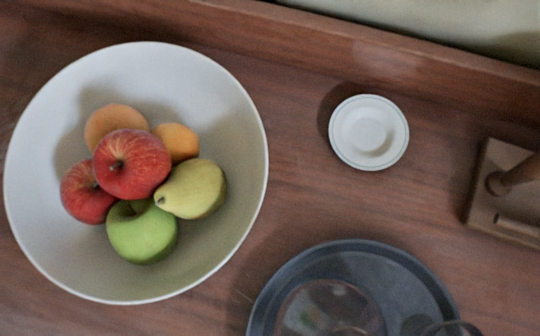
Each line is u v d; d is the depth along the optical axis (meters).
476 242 0.527
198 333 0.512
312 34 0.492
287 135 0.567
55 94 0.502
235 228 0.484
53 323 0.519
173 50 0.500
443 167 0.550
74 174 0.472
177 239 0.503
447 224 0.533
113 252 0.511
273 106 0.577
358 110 0.558
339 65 0.544
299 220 0.540
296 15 0.485
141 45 0.500
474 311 0.508
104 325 0.517
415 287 0.513
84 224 0.521
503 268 0.518
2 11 0.627
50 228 0.493
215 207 0.493
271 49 0.554
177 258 0.502
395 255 0.510
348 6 0.488
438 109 0.569
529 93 0.476
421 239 0.530
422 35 0.499
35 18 0.622
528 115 0.524
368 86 0.580
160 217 0.467
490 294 0.512
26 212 0.476
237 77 0.588
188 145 0.505
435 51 0.469
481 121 0.563
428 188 0.545
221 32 0.547
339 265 0.522
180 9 0.519
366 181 0.549
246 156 0.514
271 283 0.501
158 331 0.514
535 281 0.513
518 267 0.518
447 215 0.536
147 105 0.557
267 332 0.506
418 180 0.548
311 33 0.491
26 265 0.537
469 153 0.554
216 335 0.511
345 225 0.537
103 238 0.521
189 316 0.517
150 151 0.438
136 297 0.438
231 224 0.498
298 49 0.535
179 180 0.465
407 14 0.471
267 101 0.579
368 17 0.497
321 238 0.534
